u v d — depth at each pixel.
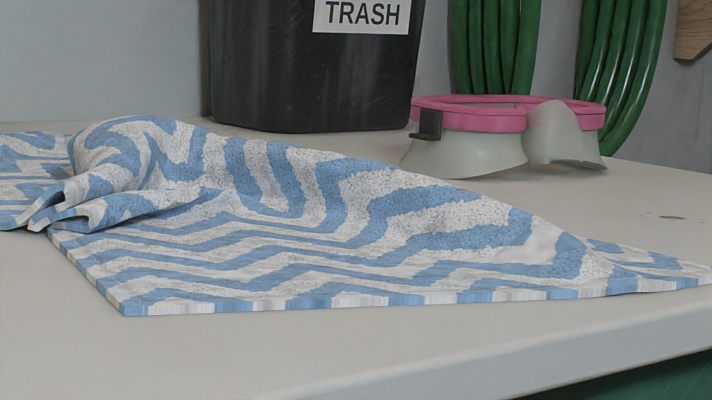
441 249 0.695
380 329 0.551
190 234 0.696
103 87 1.219
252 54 1.191
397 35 1.251
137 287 0.579
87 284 0.596
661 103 1.813
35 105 1.175
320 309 0.578
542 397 0.621
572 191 0.963
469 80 1.494
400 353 0.518
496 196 0.918
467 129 0.979
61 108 1.193
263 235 0.706
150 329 0.529
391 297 0.591
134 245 0.661
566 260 0.658
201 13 1.280
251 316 0.559
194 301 0.561
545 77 1.639
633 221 0.853
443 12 1.500
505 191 0.943
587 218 0.853
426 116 0.997
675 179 1.062
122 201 0.692
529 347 0.551
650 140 1.809
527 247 0.671
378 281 0.620
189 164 0.801
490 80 1.462
